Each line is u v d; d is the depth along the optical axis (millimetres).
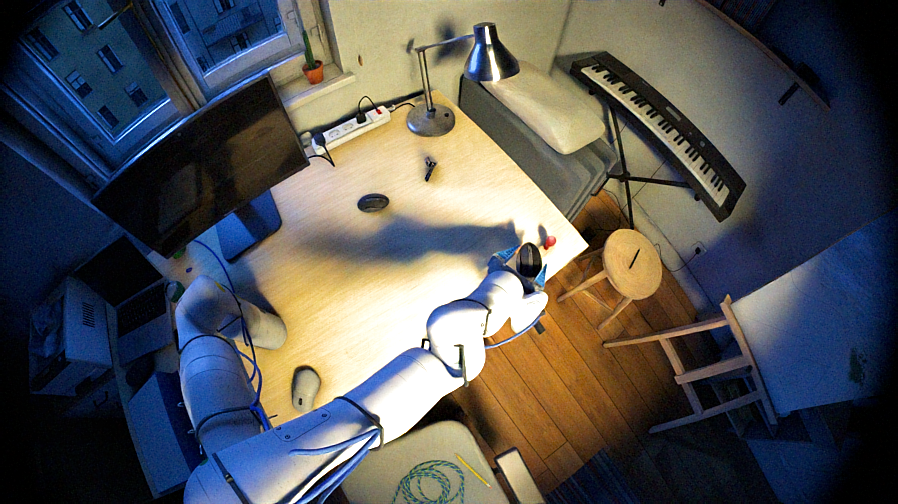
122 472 718
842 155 435
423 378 296
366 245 820
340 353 699
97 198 395
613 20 1080
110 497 568
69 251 607
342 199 881
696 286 1418
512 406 1296
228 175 639
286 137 674
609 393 1302
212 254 798
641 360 1366
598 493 1063
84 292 656
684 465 1069
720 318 780
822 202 566
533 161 1195
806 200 634
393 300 759
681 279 1518
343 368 683
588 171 1057
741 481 937
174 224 613
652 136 1005
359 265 796
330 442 201
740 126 813
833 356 352
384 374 291
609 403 1279
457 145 974
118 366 608
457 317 364
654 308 1489
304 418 220
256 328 568
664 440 1157
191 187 583
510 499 1089
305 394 618
